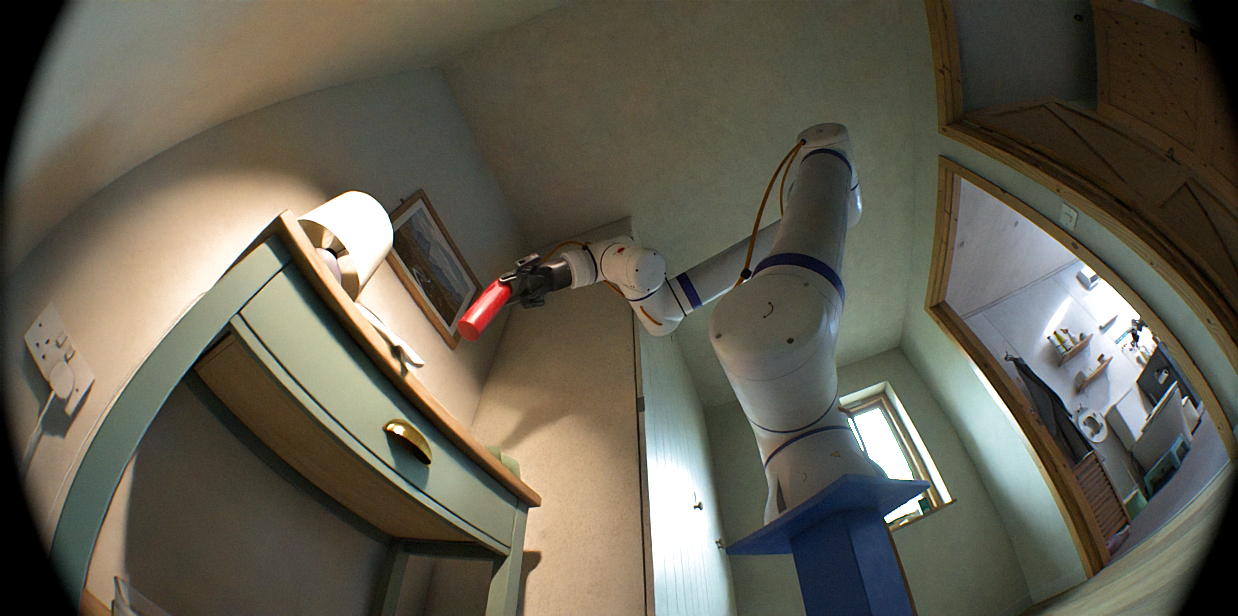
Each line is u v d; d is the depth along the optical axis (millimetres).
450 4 762
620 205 1983
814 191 644
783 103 1656
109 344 188
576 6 1392
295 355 329
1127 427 885
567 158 1826
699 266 932
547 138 1761
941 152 1509
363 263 646
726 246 2134
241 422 418
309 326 360
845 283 2297
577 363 1220
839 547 361
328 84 780
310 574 436
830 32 1420
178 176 353
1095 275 1823
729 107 1680
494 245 1689
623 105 1678
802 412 463
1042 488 977
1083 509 664
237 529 337
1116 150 610
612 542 709
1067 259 2152
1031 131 992
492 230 1706
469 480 563
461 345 1243
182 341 187
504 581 534
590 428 988
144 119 194
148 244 288
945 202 1623
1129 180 484
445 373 1114
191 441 316
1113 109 862
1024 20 1084
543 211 1990
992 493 1437
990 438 1498
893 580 317
